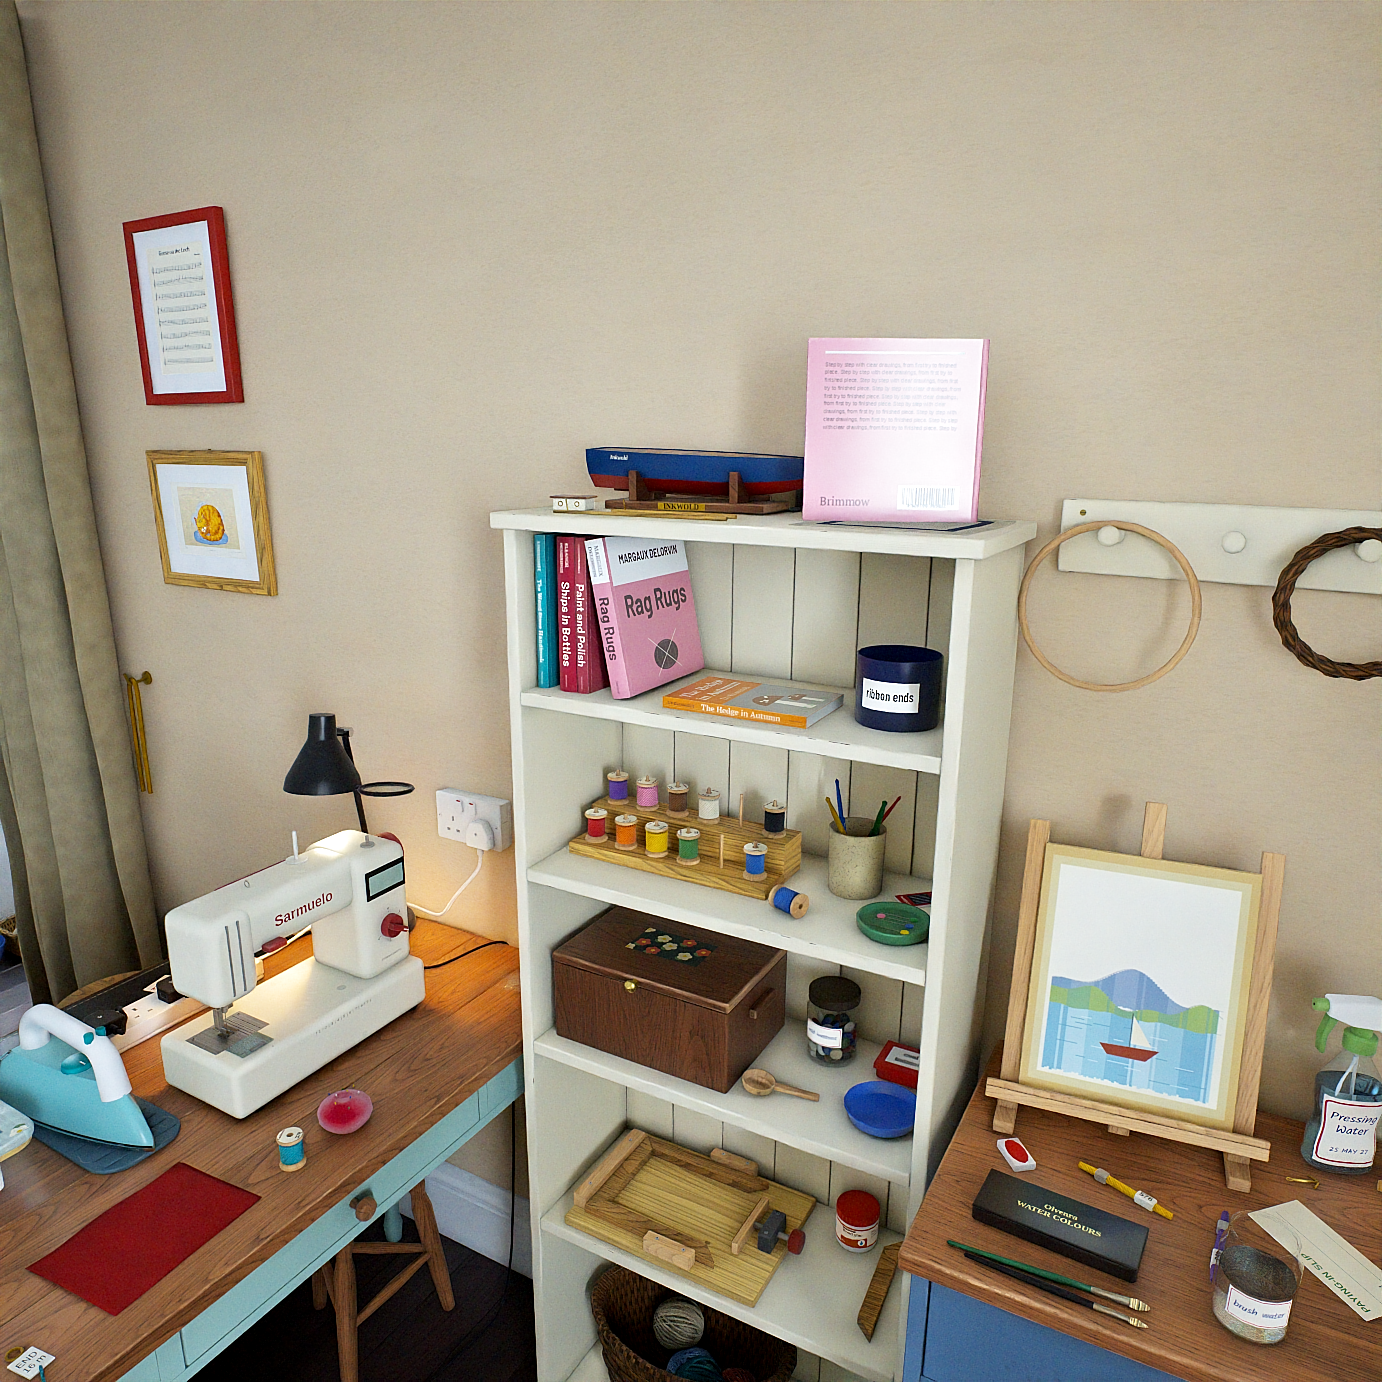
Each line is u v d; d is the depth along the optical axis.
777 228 1.369
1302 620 1.162
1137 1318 0.966
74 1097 1.318
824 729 1.219
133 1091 1.434
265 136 1.785
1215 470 1.174
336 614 1.946
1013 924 1.411
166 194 1.940
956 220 1.256
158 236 1.939
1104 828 1.323
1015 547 1.222
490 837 1.806
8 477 2.116
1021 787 1.365
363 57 1.645
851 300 1.341
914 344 1.172
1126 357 1.195
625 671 1.334
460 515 1.744
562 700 1.354
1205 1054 1.168
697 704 1.285
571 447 1.605
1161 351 1.176
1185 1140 1.146
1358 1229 1.074
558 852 1.506
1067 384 1.233
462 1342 1.896
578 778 1.539
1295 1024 1.256
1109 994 1.211
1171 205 1.140
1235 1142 1.128
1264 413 1.138
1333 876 1.201
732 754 1.540
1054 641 1.305
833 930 1.275
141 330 2.016
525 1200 2.028
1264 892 1.160
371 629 1.908
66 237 2.118
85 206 2.067
